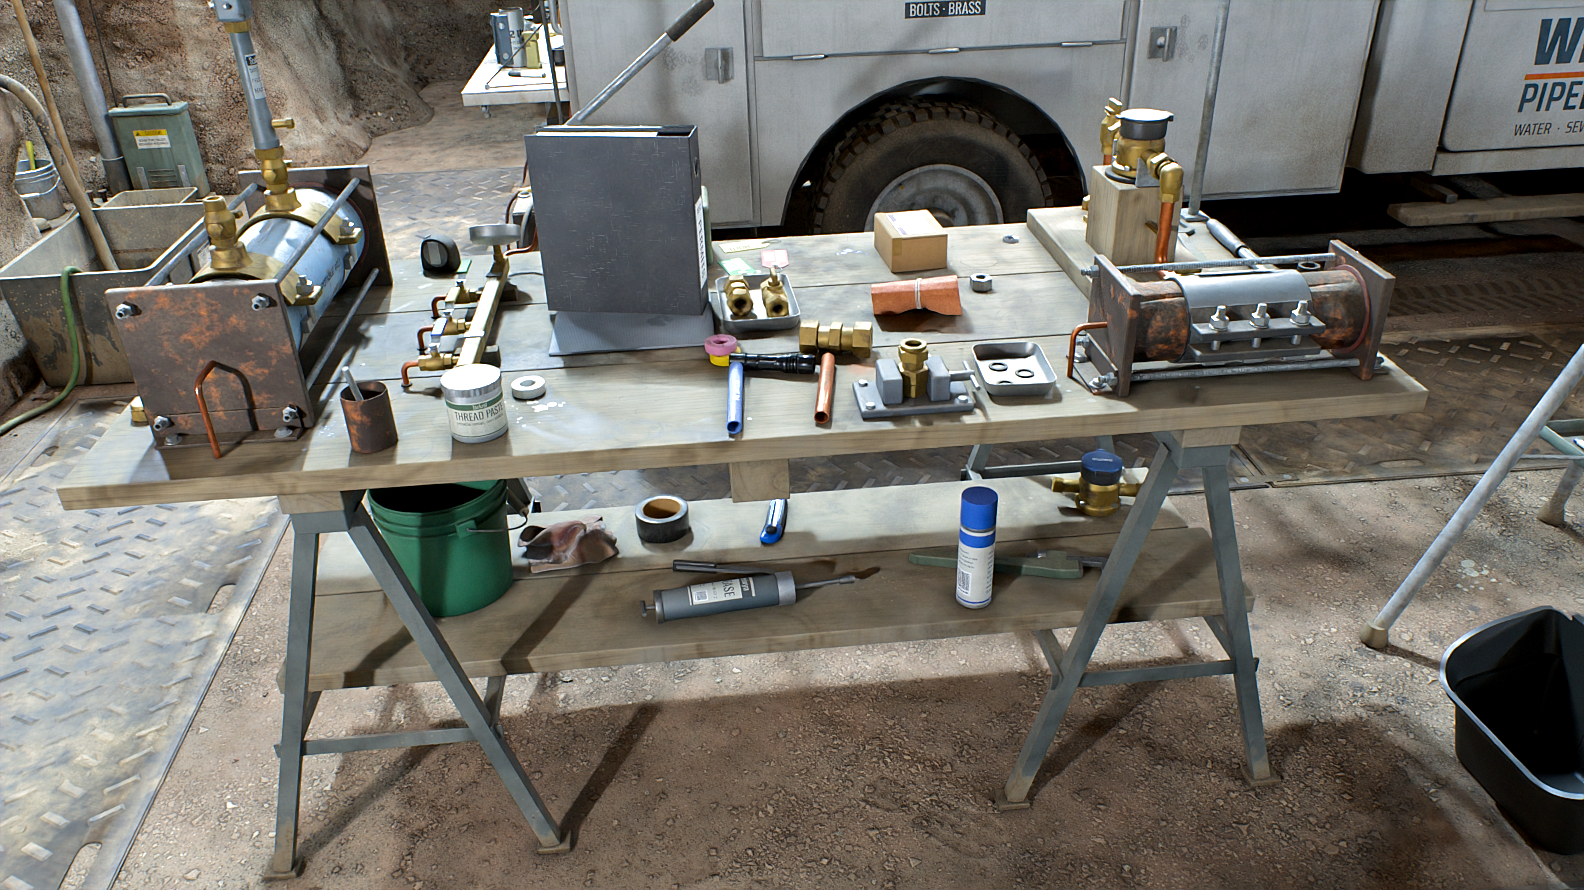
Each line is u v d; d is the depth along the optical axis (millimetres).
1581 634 2183
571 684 2524
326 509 1684
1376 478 3158
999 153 3659
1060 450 3338
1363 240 4773
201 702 2503
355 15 7350
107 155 5490
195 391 1627
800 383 1836
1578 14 3622
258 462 1664
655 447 1675
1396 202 5178
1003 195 3738
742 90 3458
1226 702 2419
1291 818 2147
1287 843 2097
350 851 2141
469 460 1657
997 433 1719
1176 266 1822
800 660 2573
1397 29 3591
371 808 2230
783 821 2174
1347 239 4788
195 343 1668
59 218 5521
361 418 1649
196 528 3104
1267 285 1757
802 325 1910
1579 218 4932
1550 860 2048
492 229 2144
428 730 1979
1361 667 2502
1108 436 2657
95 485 1621
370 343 2018
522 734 2395
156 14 5448
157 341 1661
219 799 2260
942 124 3607
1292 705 2407
